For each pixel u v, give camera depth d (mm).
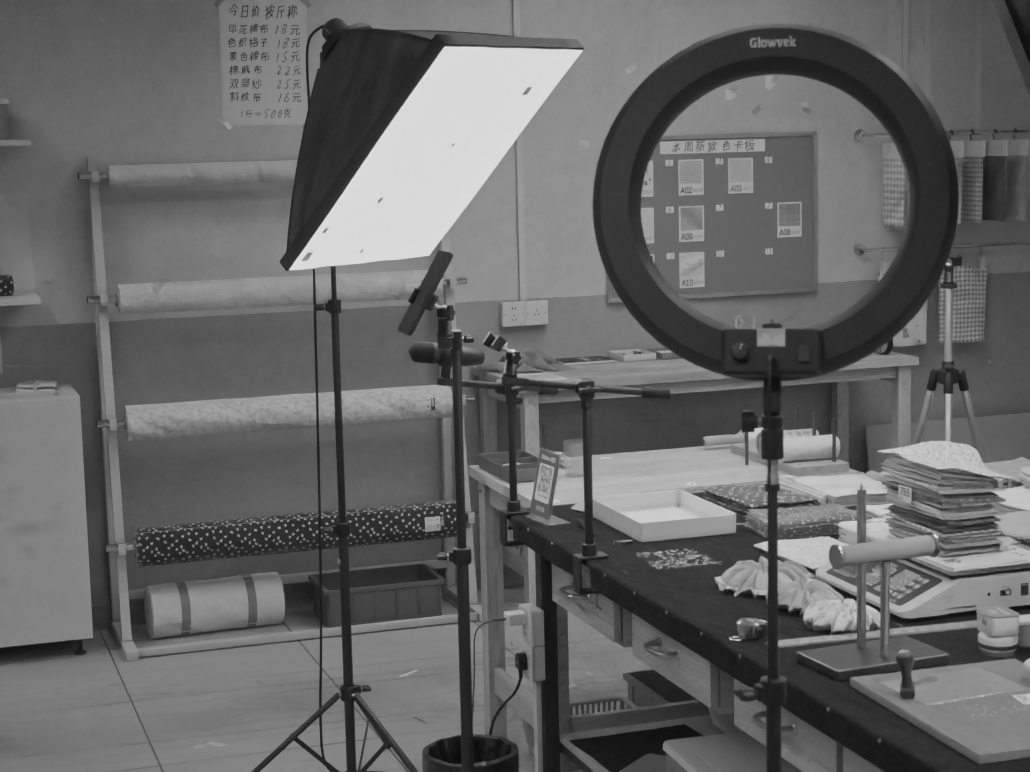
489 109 4306
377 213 4375
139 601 6433
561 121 6702
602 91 6737
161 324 6340
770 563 2245
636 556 3949
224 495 6481
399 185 4336
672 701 5210
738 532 4156
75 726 5348
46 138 6146
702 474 4864
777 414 2339
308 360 6517
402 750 5074
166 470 6407
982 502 3473
